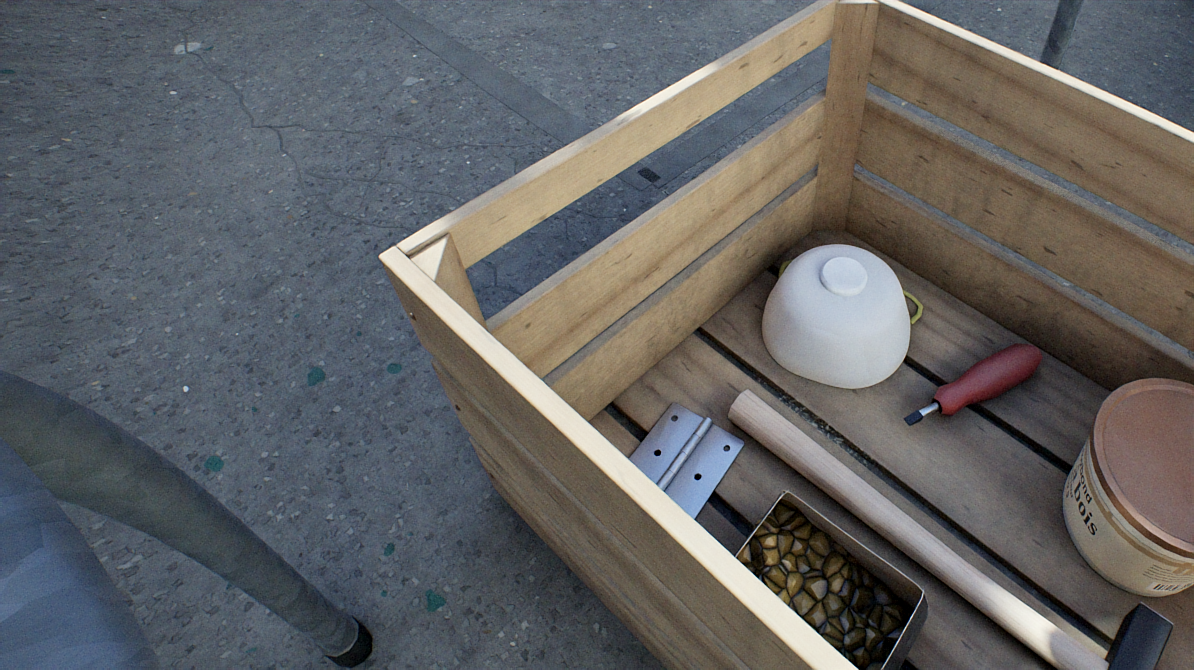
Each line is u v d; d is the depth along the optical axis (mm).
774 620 225
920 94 516
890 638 412
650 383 532
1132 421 441
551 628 425
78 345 533
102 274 579
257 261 599
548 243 631
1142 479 415
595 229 646
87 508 247
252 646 402
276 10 877
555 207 377
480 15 878
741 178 508
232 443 486
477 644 415
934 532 469
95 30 818
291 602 336
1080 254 500
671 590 286
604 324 464
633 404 519
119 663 152
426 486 478
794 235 624
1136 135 429
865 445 507
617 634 425
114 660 152
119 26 830
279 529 449
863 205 617
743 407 497
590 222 651
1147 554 409
